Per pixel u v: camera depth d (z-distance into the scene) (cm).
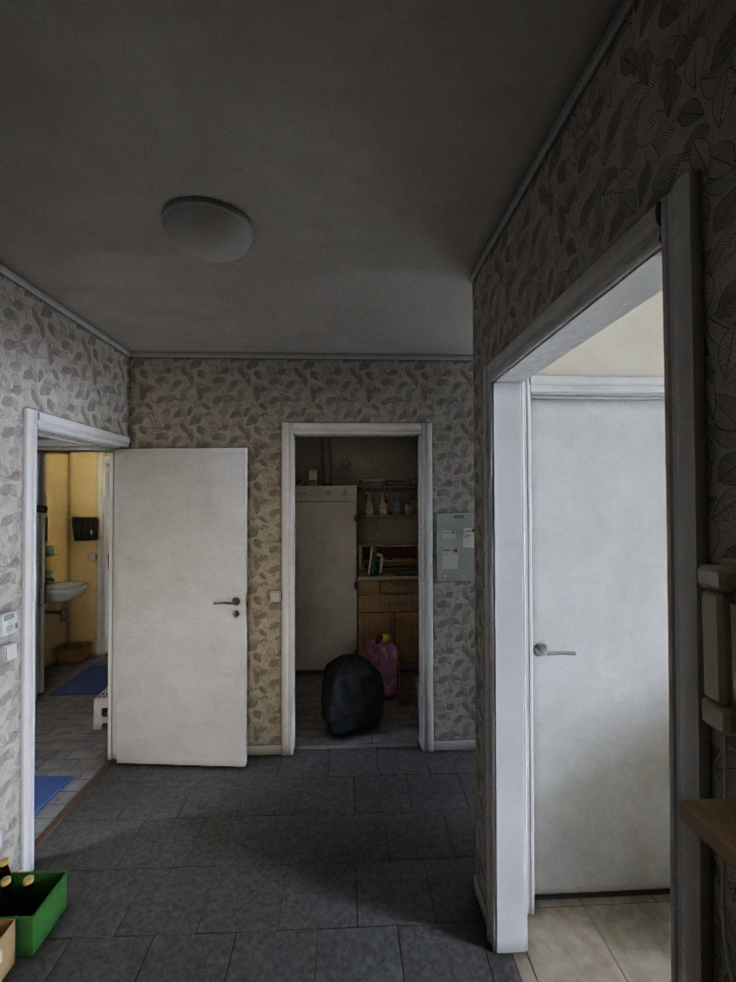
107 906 171.3
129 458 266.9
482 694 170.1
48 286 190.4
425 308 214.0
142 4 81.7
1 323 173.5
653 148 74.7
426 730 278.2
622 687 178.0
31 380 190.2
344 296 201.2
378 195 134.1
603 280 87.8
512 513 156.4
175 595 263.9
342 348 270.6
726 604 54.5
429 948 155.1
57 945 156.2
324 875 185.9
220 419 277.7
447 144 114.8
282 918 166.5
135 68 94.0
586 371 173.9
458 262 172.4
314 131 110.6
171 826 214.0
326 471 441.7
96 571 451.9
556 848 175.6
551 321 110.2
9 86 97.9
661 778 177.9
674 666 68.8
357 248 162.6
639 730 177.9
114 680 270.0
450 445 283.4
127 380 274.1
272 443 278.7
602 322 103.1
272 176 126.1
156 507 265.5
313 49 90.3
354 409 281.3
